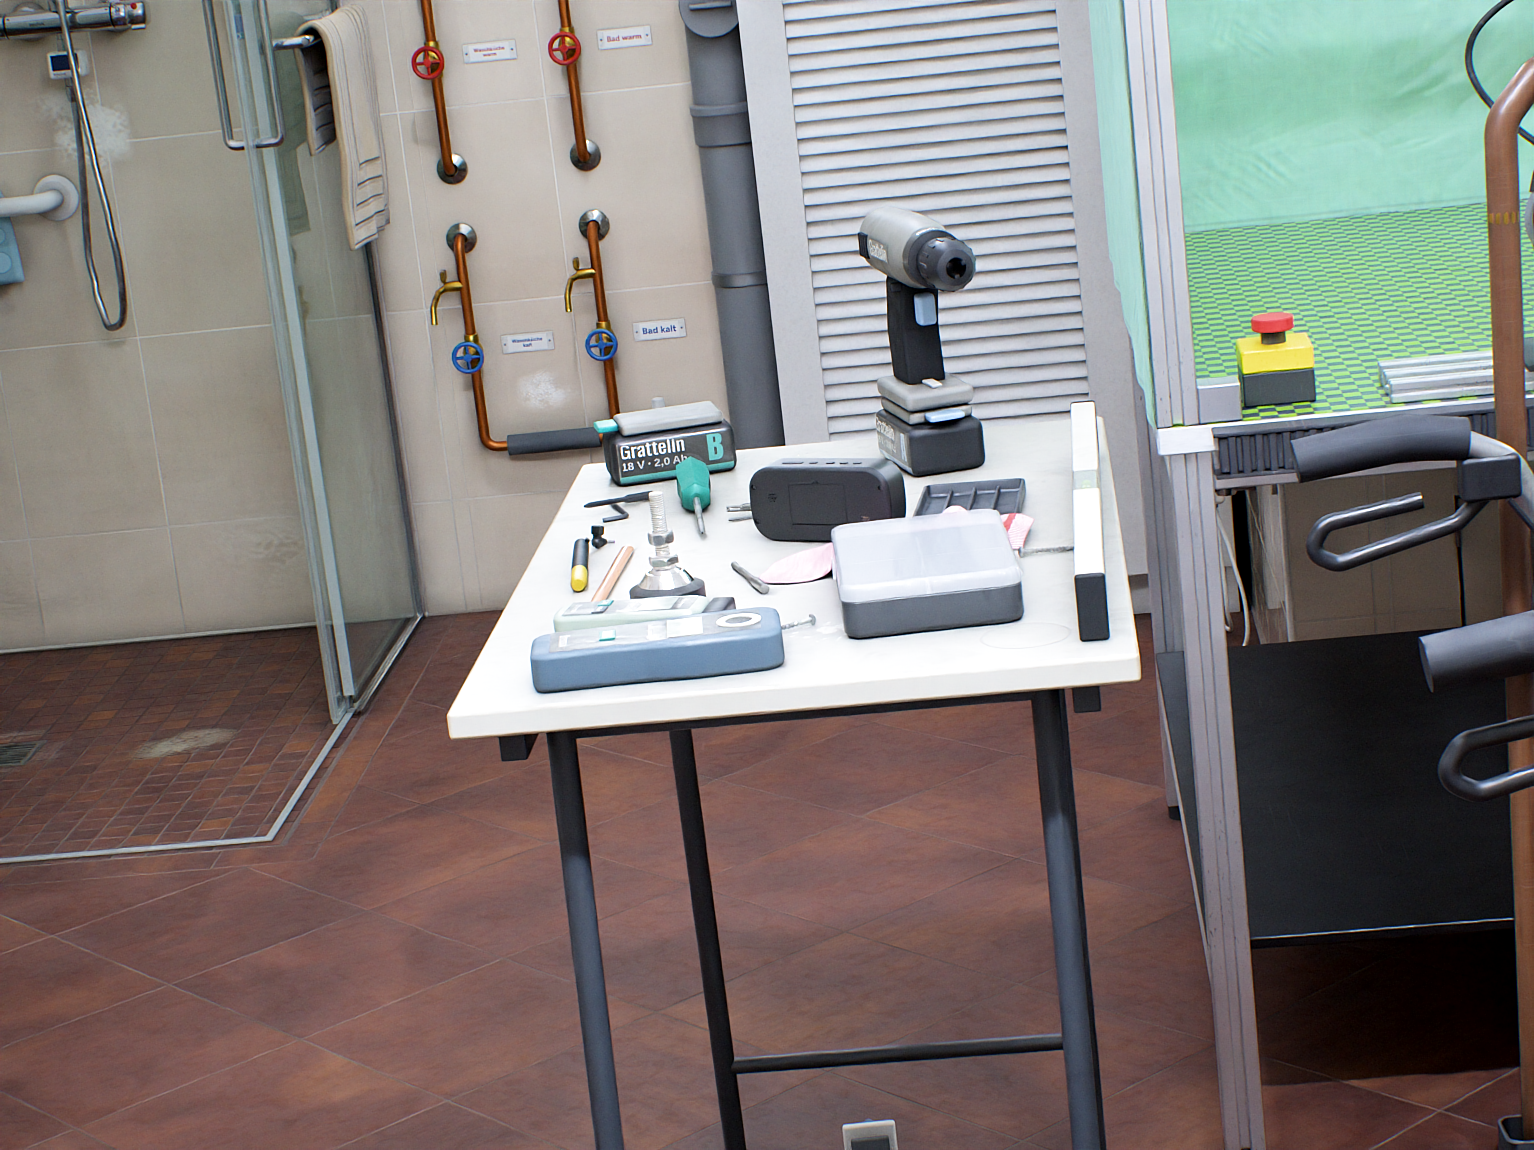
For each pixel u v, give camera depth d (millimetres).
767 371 5455
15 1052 3918
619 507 2894
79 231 5590
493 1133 3530
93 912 4384
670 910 4144
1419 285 3590
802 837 4361
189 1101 3711
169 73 5509
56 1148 3623
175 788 4908
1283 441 3004
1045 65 4972
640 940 4052
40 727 5335
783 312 5088
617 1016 3817
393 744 4989
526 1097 3615
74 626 5778
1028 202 5029
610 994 3887
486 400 5620
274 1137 3585
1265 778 3678
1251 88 4063
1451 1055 3453
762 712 2322
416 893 4314
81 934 4303
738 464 3031
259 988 4036
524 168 5510
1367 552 2381
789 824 4419
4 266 5573
